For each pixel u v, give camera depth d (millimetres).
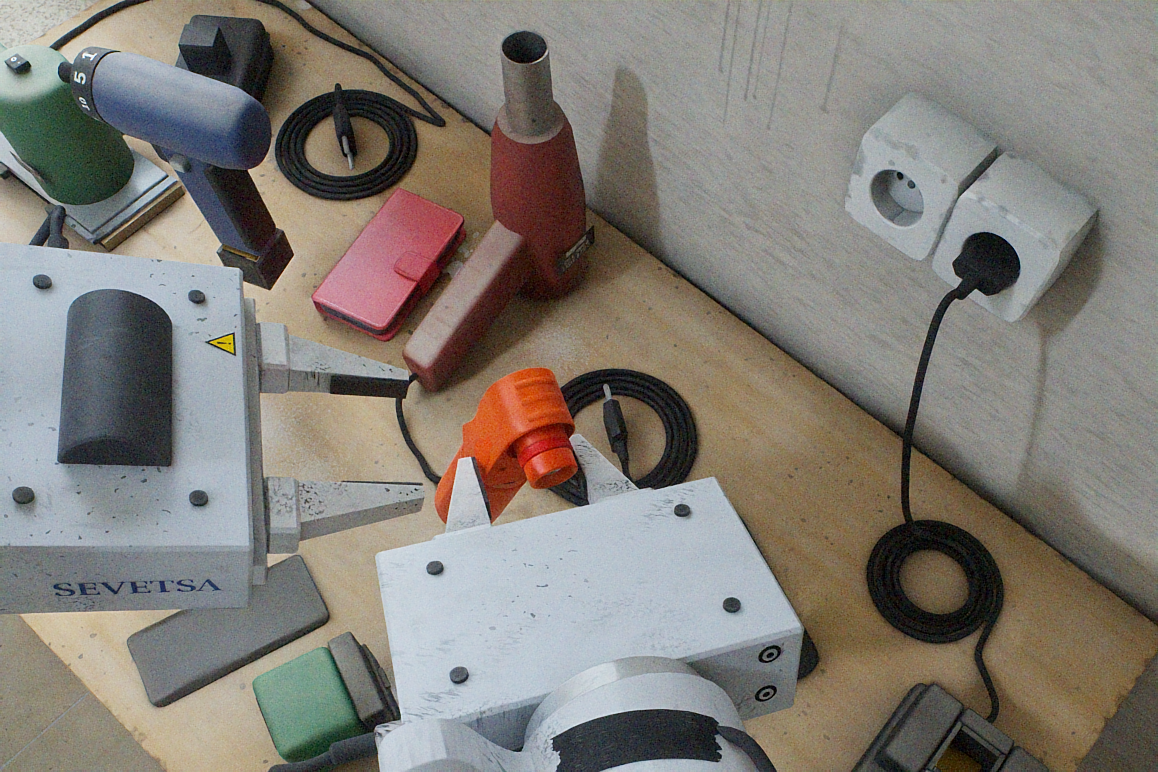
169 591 335
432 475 781
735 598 320
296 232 879
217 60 875
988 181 554
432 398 816
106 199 866
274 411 806
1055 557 779
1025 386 690
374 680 655
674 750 262
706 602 322
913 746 656
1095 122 517
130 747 1486
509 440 386
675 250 871
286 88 947
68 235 868
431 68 939
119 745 1487
